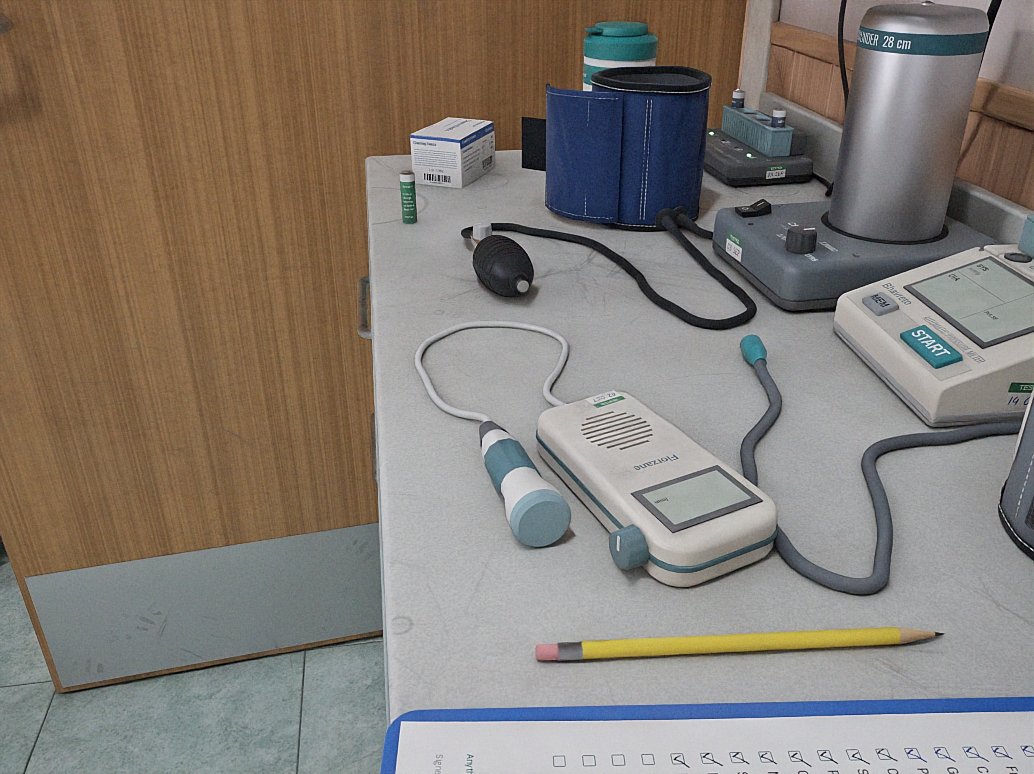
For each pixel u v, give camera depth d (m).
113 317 1.174
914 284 0.601
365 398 1.323
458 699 0.345
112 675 1.440
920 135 0.649
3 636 1.555
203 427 1.279
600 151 0.801
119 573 1.355
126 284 1.158
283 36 1.069
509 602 0.393
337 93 1.114
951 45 0.620
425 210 0.894
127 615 1.394
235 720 1.394
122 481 1.287
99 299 1.158
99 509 1.298
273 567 1.421
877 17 0.640
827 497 0.461
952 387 0.505
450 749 0.318
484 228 0.734
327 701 1.426
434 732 0.324
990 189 0.750
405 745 0.319
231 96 1.085
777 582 0.404
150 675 1.461
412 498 0.461
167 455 1.285
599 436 0.466
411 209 0.848
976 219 0.739
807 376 0.579
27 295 1.133
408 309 0.676
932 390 0.513
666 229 0.833
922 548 0.425
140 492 1.302
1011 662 0.361
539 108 1.187
